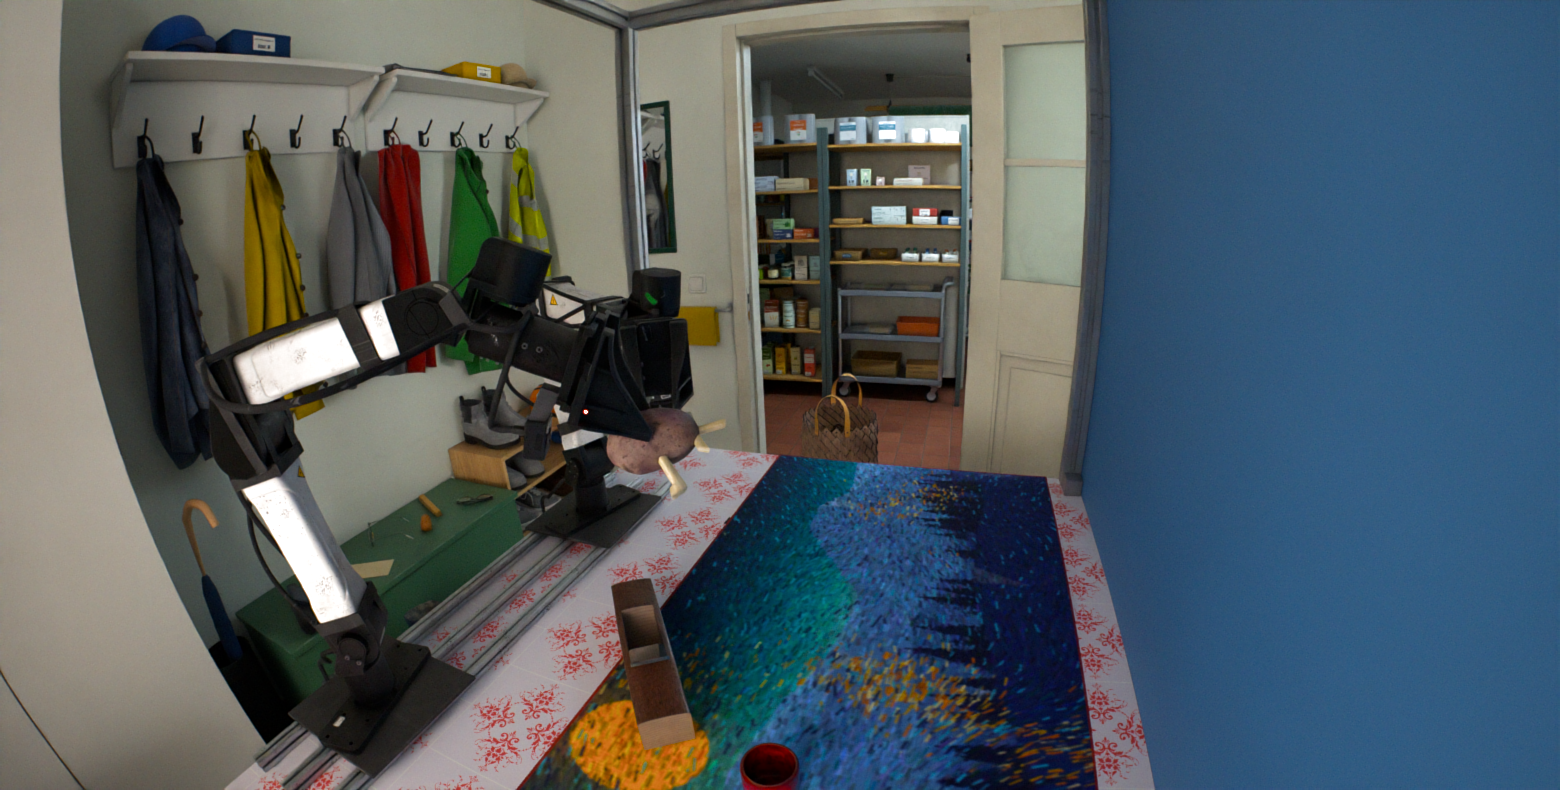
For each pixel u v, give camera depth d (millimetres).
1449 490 183
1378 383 252
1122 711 595
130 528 693
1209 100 492
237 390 419
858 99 5953
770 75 4697
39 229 491
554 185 2385
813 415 2881
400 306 478
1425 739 159
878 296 4329
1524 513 131
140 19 749
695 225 2269
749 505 1154
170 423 954
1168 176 646
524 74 2018
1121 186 883
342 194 1420
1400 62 199
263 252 1177
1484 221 157
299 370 458
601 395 555
